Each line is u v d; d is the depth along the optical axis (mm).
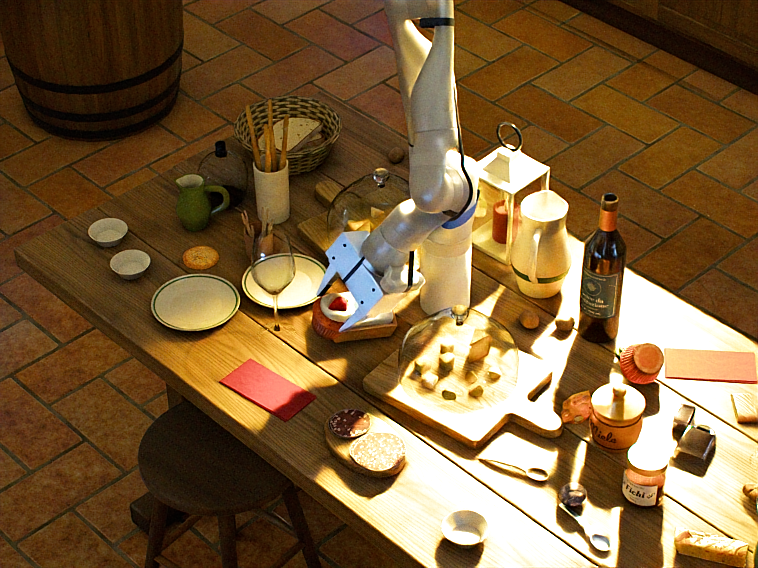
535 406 2911
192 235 3328
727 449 2856
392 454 2823
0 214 4657
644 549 2688
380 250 2738
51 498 3835
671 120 4962
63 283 3220
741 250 4489
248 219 3365
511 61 5222
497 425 2885
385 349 3062
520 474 2818
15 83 5169
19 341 4250
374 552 3697
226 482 3234
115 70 4737
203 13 5469
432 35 5346
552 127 4943
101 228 3331
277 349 3066
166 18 4771
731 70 5084
